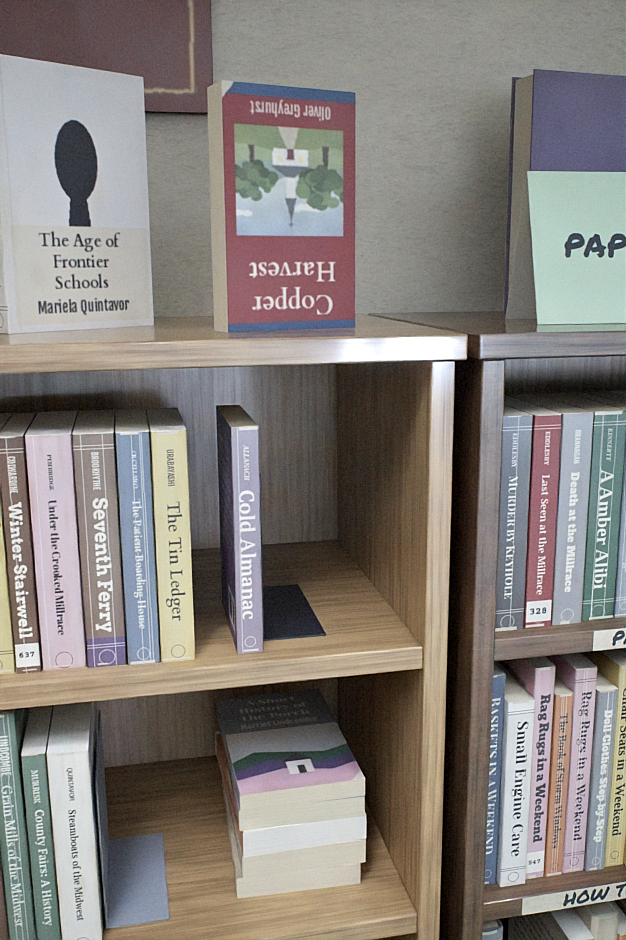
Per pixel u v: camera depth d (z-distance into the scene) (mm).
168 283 892
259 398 927
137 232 738
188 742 991
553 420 698
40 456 628
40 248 681
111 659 667
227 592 739
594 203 752
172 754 990
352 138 682
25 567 640
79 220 700
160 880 792
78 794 682
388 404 760
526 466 701
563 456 708
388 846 833
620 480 726
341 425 932
